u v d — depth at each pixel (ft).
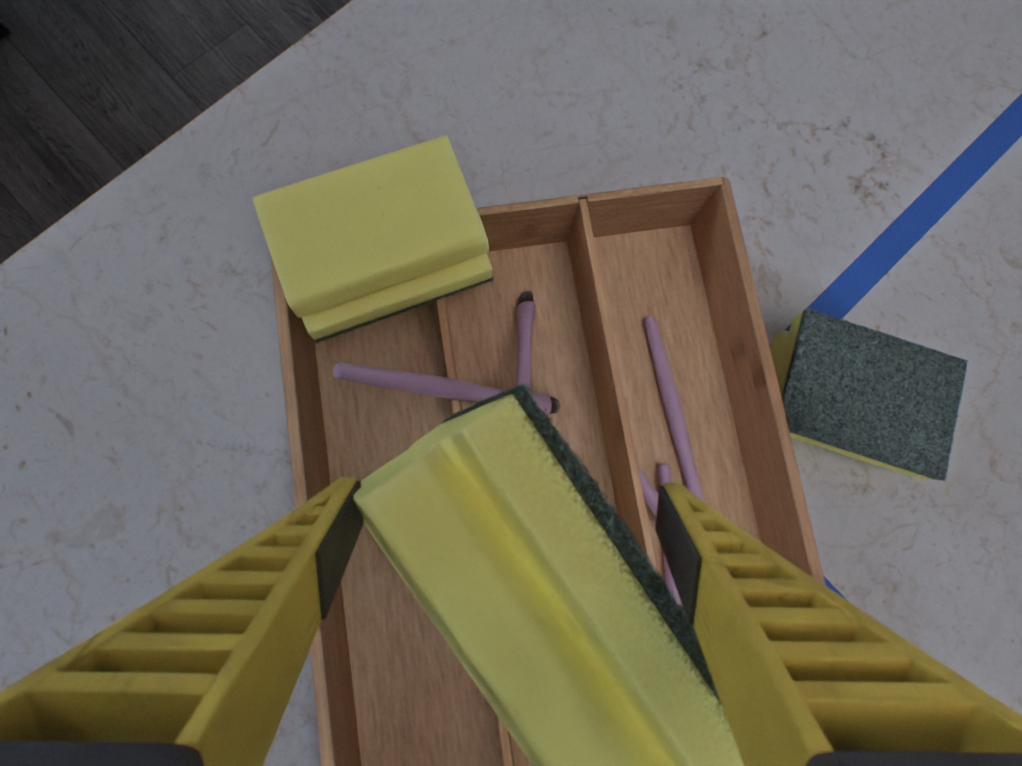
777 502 1.107
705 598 0.387
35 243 1.254
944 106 1.422
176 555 1.163
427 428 1.204
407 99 1.354
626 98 1.383
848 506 1.247
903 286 1.338
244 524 1.179
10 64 3.973
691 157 1.366
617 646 0.422
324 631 0.989
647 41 1.411
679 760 0.436
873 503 1.251
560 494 0.424
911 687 0.288
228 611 0.332
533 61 1.387
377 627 1.135
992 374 1.313
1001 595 1.232
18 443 1.184
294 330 1.082
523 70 1.381
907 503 1.255
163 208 1.281
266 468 1.200
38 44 4.007
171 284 1.254
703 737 0.432
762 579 0.370
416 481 0.412
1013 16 1.476
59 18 4.047
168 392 1.215
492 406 0.423
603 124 1.368
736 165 1.368
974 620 1.221
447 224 0.957
